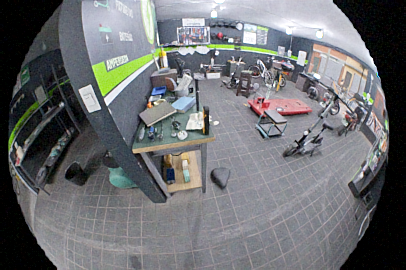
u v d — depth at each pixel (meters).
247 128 2.098
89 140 2.040
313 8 0.685
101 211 1.054
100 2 0.221
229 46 4.047
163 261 0.755
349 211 0.676
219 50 4.125
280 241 0.794
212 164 1.569
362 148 1.389
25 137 0.794
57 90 1.517
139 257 0.756
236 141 1.866
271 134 1.838
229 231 0.959
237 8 2.019
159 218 1.073
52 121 1.659
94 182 1.339
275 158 1.567
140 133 0.692
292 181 1.266
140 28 0.861
